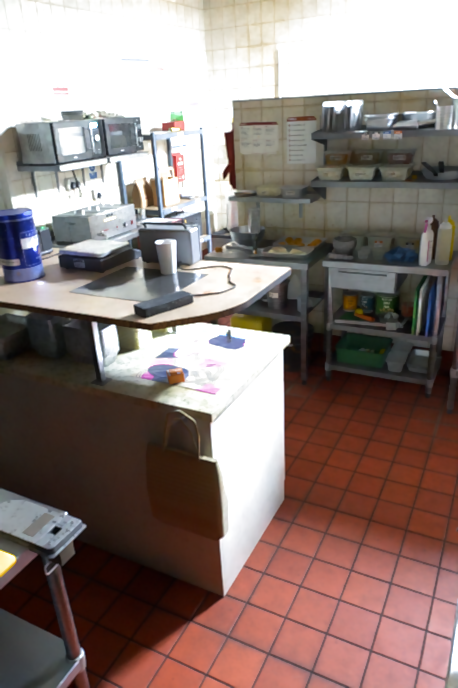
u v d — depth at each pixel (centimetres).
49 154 391.8
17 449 241.1
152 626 203.7
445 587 212.8
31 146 396.6
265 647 193.4
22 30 396.2
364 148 346.7
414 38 519.1
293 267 339.2
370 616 202.7
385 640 193.4
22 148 401.2
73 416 213.6
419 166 336.0
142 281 206.7
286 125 363.6
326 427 321.4
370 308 370.3
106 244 230.7
